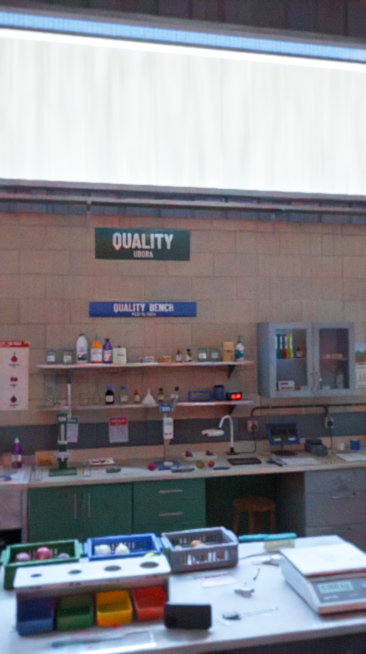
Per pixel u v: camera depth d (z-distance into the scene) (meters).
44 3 4.577
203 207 4.506
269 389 4.440
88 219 4.473
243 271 4.731
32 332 4.363
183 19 4.709
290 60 4.927
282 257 4.805
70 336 4.421
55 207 4.544
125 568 1.996
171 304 4.589
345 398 4.888
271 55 4.862
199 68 4.829
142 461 4.344
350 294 4.926
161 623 1.903
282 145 4.965
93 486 3.810
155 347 4.560
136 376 4.518
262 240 4.774
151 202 4.359
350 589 2.000
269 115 4.948
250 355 4.720
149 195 4.706
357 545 4.193
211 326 4.659
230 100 4.878
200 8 4.848
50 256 4.409
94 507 3.807
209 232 4.680
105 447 4.452
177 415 4.577
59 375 4.395
